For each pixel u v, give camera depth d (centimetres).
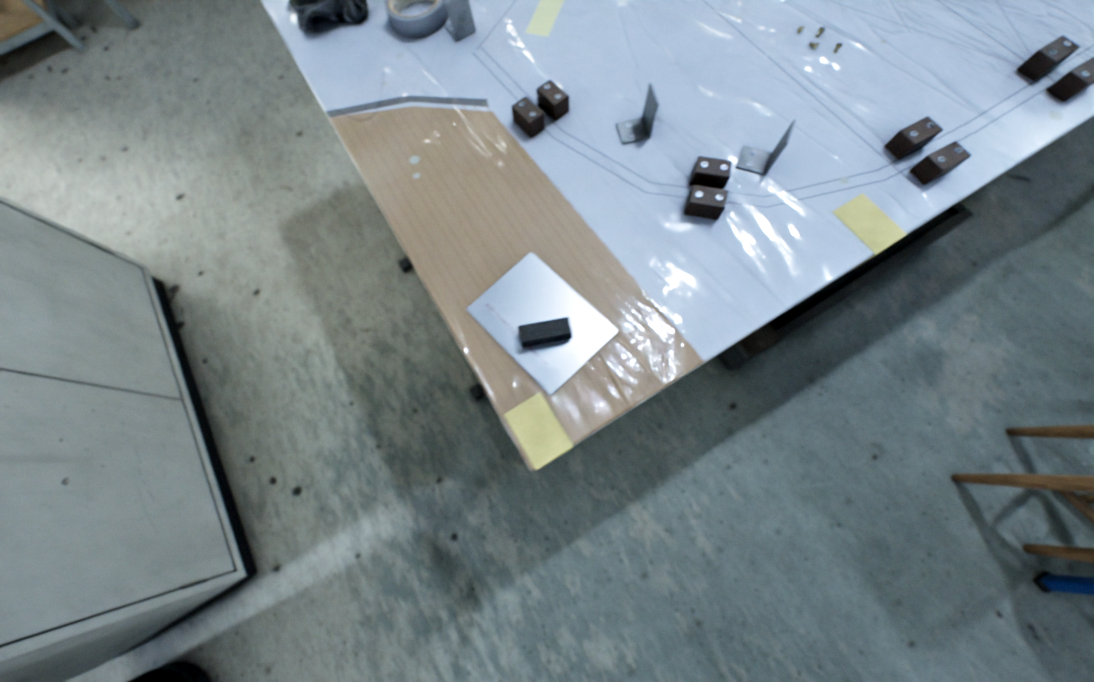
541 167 49.5
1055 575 92.6
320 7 57.5
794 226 44.3
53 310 95.1
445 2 56.9
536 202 48.1
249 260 140.1
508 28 56.8
